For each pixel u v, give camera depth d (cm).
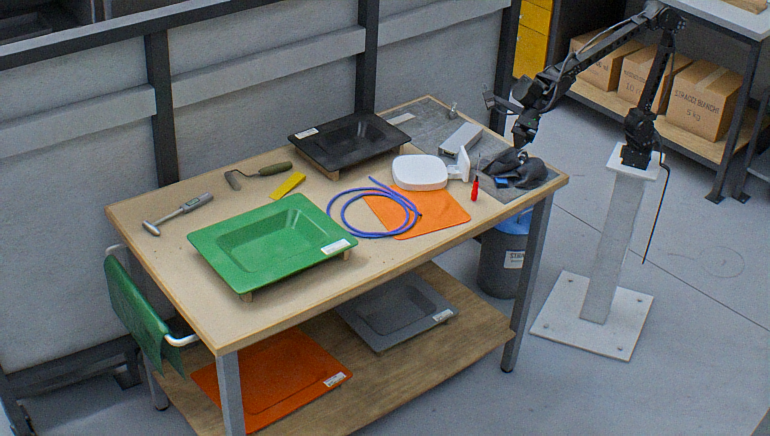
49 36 189.4
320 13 240.4
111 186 214.6
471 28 285.1
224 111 230.4
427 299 259.6
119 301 193.0
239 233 194.2
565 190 363.3
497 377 256.6
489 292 296.7
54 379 228.6
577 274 307.6
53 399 235.2
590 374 255.0
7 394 207.4
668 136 368.8
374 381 230.1
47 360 218.5
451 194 218.5
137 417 233.3
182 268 186.3
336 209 211.3
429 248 196.7
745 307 279.0
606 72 407.3
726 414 225.5
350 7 246.8
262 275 178.3
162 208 208.3
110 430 226.1
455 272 310.6
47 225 205.4
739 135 367.0
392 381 230.2
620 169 251.0
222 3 212.5
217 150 233.4
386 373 233.4
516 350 254.5
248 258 188.7
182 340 170.1
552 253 320.7
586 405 240.9
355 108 261.9
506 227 283.5
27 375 211.4
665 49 238.6
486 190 220.0
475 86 297.5
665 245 322.1
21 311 207.8
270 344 237.6
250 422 206.8
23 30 399.7
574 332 274.6
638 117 244.5
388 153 237.4
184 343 169.9
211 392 216.9
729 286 292.7
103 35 193.9
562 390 248.7
